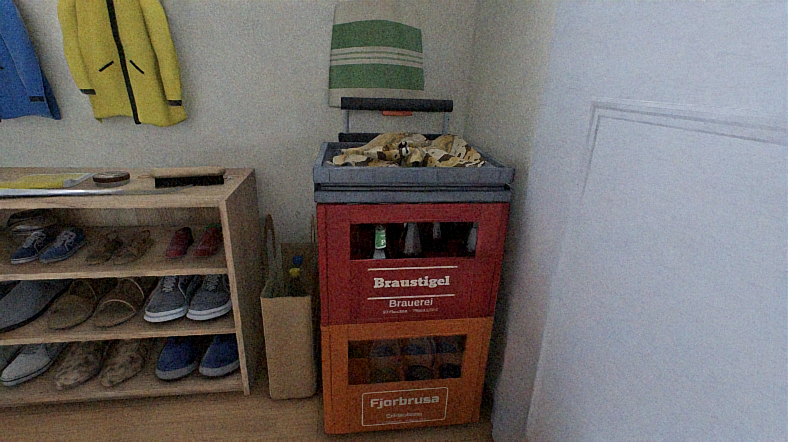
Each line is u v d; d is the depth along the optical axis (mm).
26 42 963
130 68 1000
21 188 910
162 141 1152
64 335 972
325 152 879
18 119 1086
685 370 425
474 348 925
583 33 593
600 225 560
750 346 357
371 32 1068
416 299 858
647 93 471
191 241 1075
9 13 933
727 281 377
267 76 1125
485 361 944
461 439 983
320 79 1145
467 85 1204
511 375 865
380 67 1095
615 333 532
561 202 658
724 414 383
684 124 418
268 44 1096
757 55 348
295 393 1081
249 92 1134
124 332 990
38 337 963
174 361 1069
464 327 902
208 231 1051
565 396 655
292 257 1300
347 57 1090
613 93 529
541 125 751
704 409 404
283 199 1260
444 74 1184
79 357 1090
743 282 362
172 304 1030
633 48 493
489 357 1060
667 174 444
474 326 902
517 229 879
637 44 486
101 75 999
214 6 1048
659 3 452
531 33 802
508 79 914
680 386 432
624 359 516
